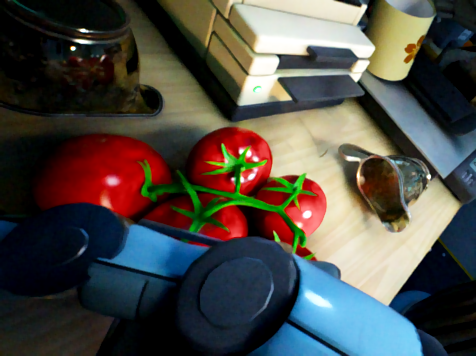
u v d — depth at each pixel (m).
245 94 0.283
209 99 0.311
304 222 0.234
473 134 0.621
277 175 0.306
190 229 0.173
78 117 0.205
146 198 0.185
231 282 0.058
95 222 0.058
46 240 0.054
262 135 0.326
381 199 0.381
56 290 0.052
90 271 0.054
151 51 0.303
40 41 0.166
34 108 0.188
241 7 0.251
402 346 0.061
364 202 0.360
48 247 0.054
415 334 0.066
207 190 0.193
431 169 0.455
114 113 0.226
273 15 0.275
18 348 0.147
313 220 0.240
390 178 0.406
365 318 0.061
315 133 0.382
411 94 0.545
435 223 0.423
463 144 0.553
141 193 0.180
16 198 0.178
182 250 0.063
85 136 0.170
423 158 0.456
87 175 0.157
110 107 0.217
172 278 0.058
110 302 0.055
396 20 0.407
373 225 0.346
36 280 0.052
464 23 0.674
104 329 0.168
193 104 0.295
